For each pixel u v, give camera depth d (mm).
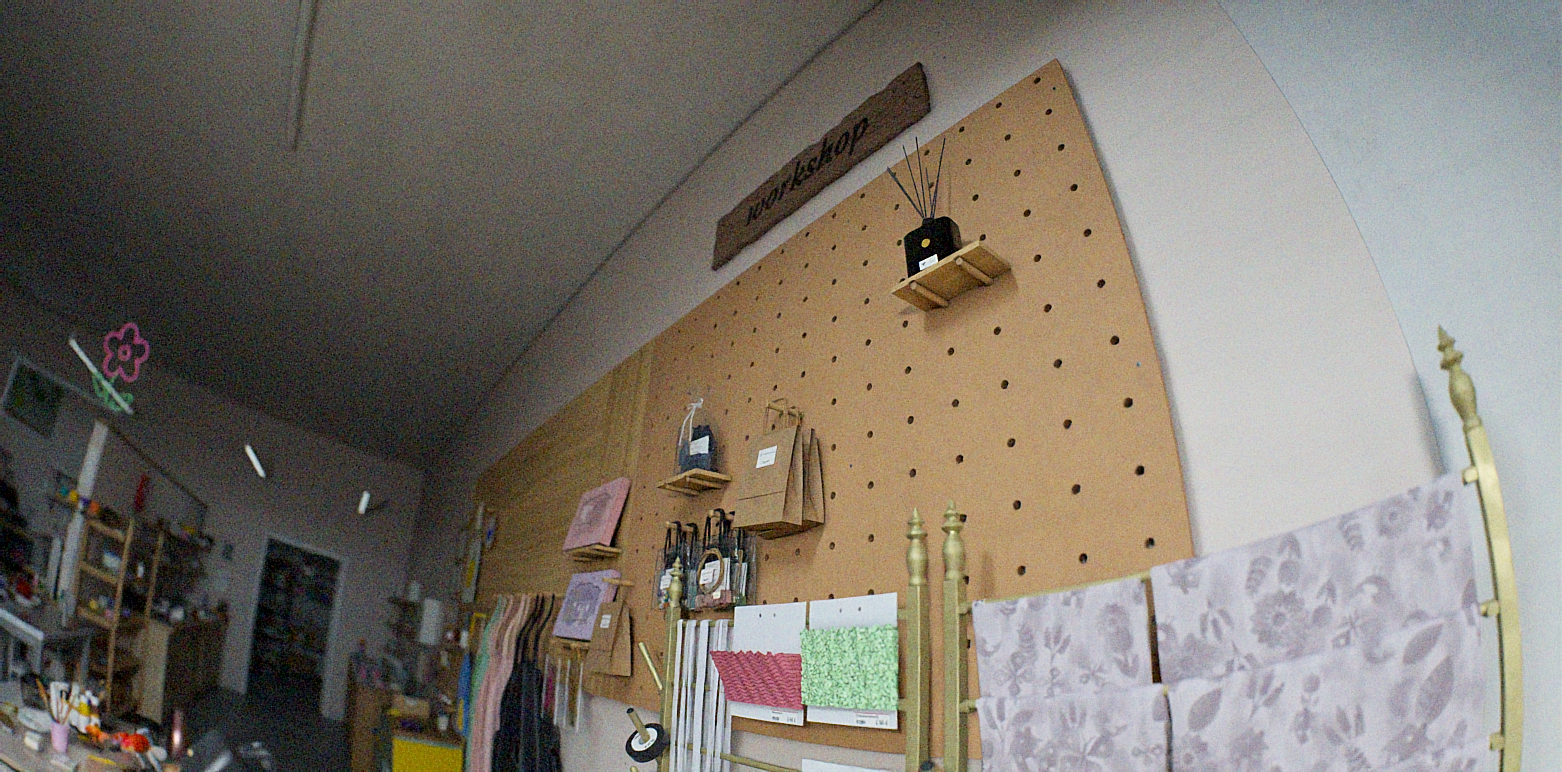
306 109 2172
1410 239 537
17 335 3350
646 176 2686
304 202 2738
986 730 701
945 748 729
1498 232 417
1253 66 797
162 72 1757
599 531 1893
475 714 2281
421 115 2298
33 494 3178
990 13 1410
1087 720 604
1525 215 378
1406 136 553
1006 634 744
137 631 2451
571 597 1975
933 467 1069
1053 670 678
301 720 4652
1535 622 266
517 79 2177
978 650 769
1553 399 319
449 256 3220
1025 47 1272
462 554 3997
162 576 3586
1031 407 951
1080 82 1113
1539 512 306
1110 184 994
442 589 4408
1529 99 362
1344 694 384
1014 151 1157
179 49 1683
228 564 5083
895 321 1275
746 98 2294
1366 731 348
